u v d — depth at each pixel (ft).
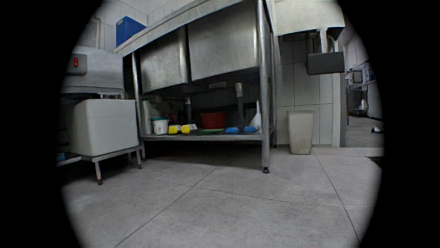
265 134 2.396
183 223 1.445
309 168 2.496
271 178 2.282
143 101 4.203
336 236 1.053
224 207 1.660
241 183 2.208
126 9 4.882
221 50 2.633
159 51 3.269
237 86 3.565
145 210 1.692
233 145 4.868
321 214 1.346
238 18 2.409
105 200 1.929
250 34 2.370
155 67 3.391
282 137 4.191
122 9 4.729
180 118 4.772
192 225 1.410
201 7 2.507
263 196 1.810
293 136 3.294
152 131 4.315
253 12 2.292
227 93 4.739
